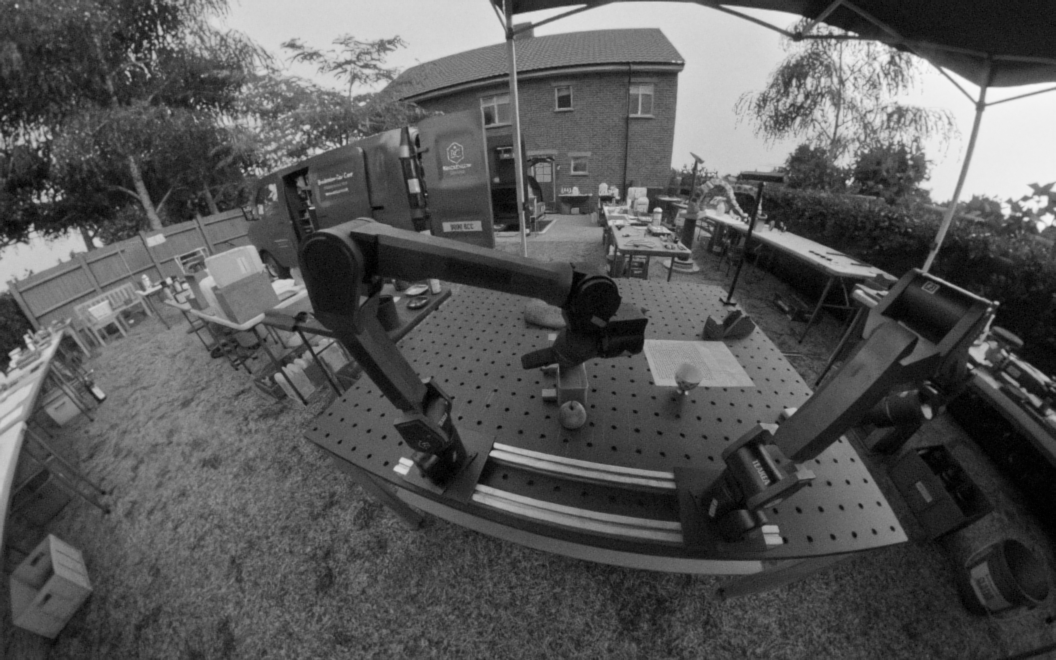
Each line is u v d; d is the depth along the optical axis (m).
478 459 0.423
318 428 0.503
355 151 2.370
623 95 6.830
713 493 0.295
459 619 0.576
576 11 0.862
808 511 0.288
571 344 0.311
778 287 2.749
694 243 4.768
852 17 0.527
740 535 0.241
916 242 1.104
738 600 0.538
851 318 1.789
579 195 8.259
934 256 0.897
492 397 0.602
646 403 0.558
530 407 0.571
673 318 0.889
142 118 2.102
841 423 0.169
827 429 0.179
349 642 0.464
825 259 1.549
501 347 0.785
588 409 0.557
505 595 0.654
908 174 3.006
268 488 0.887
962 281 0.761
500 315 0.969
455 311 1.015
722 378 0.602
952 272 0.823
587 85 6.905
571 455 0.459
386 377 0.280
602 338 0.324
